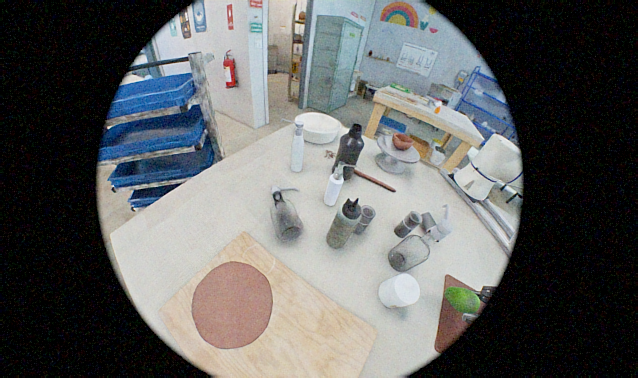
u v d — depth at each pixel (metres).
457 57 2.933
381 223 0.525
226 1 1.359
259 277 0.355
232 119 2.642
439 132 3.564
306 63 2.600
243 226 0.463
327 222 0.508
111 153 0.505
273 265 0.386
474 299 0.237
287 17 4.677
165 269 0.337
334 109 3.321
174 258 0.362
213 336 0.252
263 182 0.598
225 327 0.269
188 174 0.740
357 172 0.680
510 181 0.493
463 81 3.088
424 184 0.702
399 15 3.111
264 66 1.943
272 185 0.555
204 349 0.235
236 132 2.337
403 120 3.660
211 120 0.727
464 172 0.660
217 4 1.437
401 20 3.163
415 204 0.604
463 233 0.519
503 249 0.470
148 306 0.267
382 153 0.820
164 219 0.433
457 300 0.261
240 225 0.464
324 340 0.280
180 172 0.706
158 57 3.127
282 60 5.879
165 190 0.882
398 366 0.248
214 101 2.709
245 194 0.548
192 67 0.535
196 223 0.445
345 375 0.233
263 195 0.555
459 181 0.673
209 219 0.462
